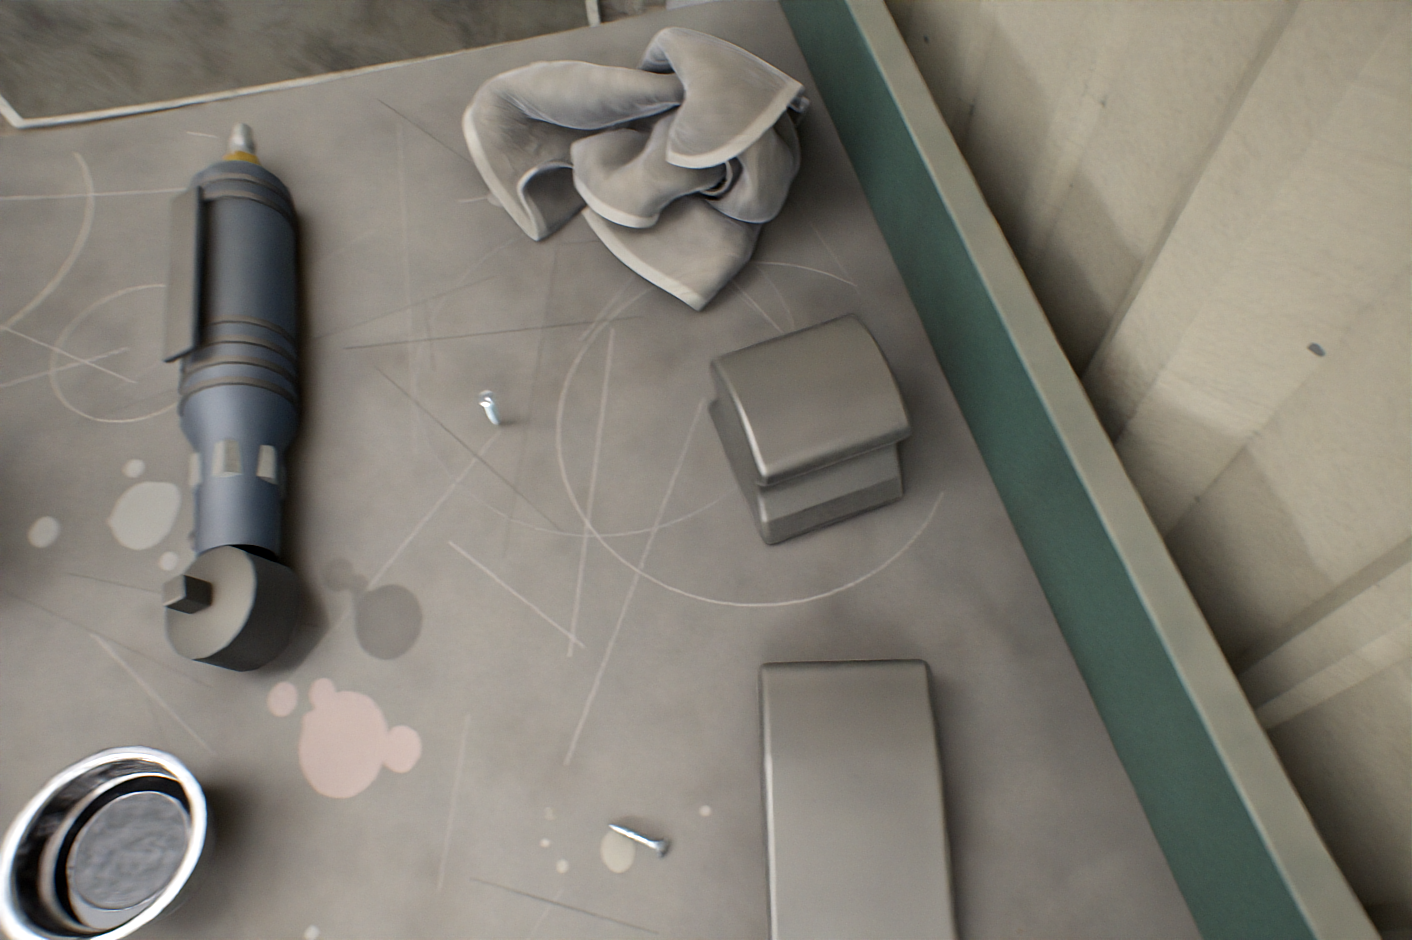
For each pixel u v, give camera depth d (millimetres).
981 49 465
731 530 405
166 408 438
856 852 329
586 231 477
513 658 383
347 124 512
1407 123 241
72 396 442
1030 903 340
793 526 394
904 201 430
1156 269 333
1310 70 251
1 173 501
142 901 329
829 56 482
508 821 356
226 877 351
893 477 396
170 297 407
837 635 384
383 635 389
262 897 348
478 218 483
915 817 331
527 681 379
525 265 469
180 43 1677
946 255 399
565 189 480
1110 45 364
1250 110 273
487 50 534
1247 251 289
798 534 399
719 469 418
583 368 442
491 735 370
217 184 442
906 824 331
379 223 483
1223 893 311
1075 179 415
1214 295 308
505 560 402
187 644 357
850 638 383
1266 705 368
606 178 445
